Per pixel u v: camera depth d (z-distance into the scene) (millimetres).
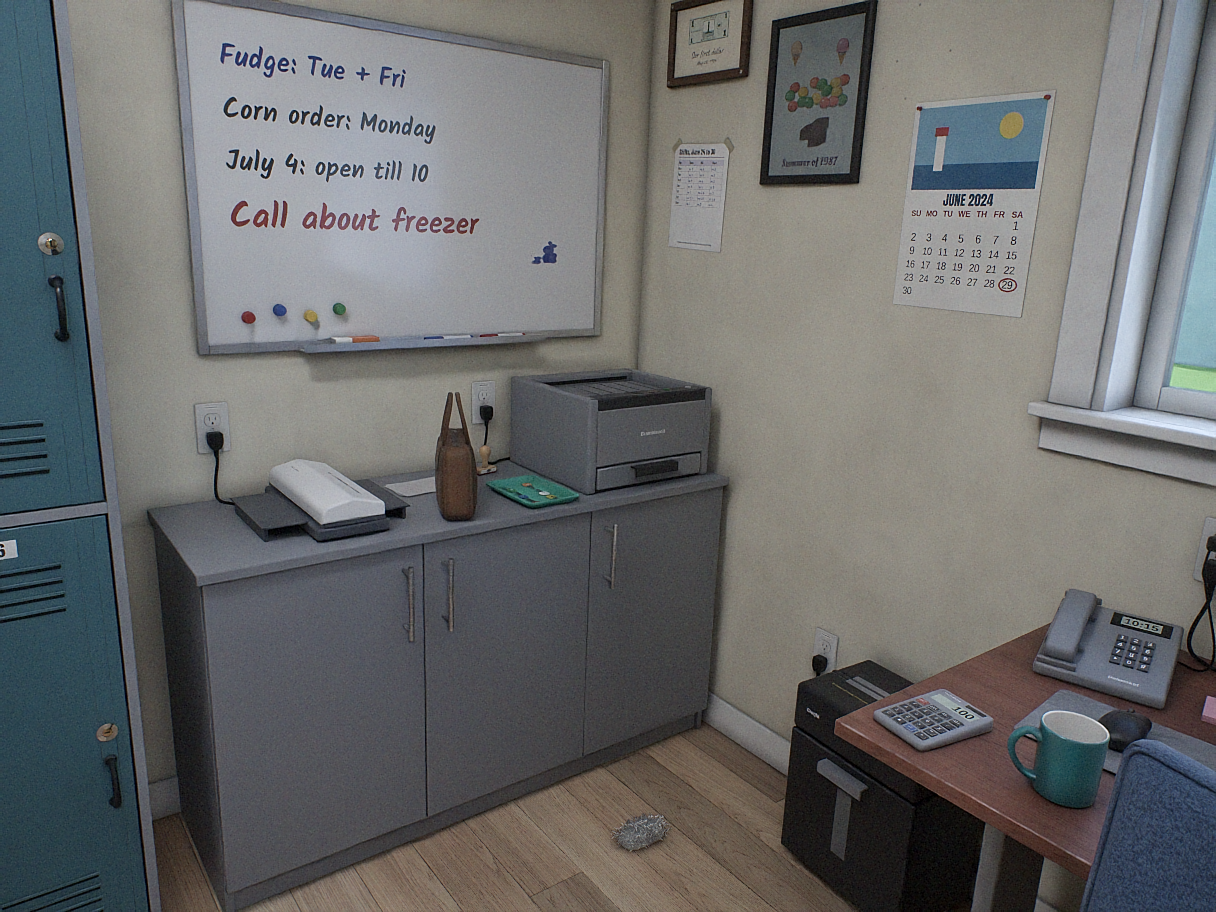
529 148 2342
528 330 2465
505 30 2240
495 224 2332
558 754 2291
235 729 1752
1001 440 1817
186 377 1973
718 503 2442
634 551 2292
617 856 2084
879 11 1924
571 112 2394
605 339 2646
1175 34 1496
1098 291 1618
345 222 2096
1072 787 1114
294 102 1970
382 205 2140
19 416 1416
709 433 2518
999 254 1771
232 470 2078
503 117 2278
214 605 1672
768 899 1969
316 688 1837
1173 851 809
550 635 2185
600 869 2040
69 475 1477
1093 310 1628
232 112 1900
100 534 1525
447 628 1999
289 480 1977
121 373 1894
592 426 2169
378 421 2270
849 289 2074
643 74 2518
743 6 2208
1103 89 1570
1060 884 1829
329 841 1938
